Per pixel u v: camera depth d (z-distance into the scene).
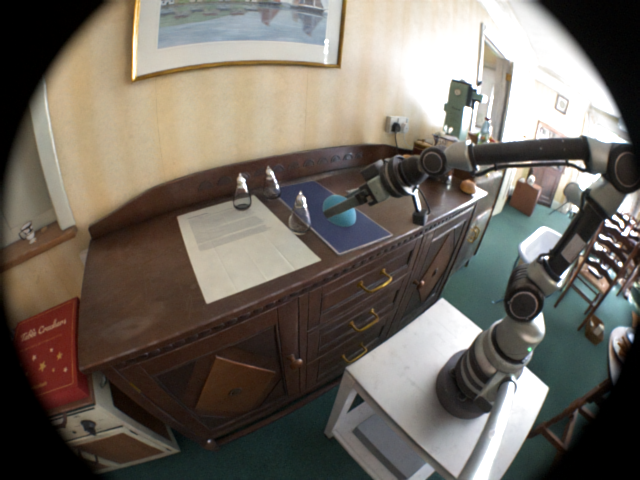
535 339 0.289
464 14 1.009
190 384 0.517
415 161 0.362
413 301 1.168
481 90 4.371
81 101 0.383
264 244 0.613
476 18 1.087
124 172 0.593
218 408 0.639
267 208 0.757
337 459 0.861
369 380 0.502
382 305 0.938
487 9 1.068
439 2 0.865
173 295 0.455
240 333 0.525
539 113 2.831
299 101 0.844
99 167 0.526
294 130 0.900
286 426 0.994
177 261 0.539
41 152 0.347
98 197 0.564
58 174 0.419
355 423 0.849
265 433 0.950
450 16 0.966
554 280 0.257
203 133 0.704
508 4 1.097
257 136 0.827
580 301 1.625
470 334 0.598
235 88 0.683
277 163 0.879
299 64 0.734
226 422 0.725
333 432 0.824
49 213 0.499
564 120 2.691
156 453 0.604
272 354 0.651
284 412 1.001
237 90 0.691
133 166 0.606
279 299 0.542
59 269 0.532
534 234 1.438
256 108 0.766
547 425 0.636
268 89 0.751
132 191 0.640
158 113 0.576
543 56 1.877
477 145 0.296
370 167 0.424
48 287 0.510
